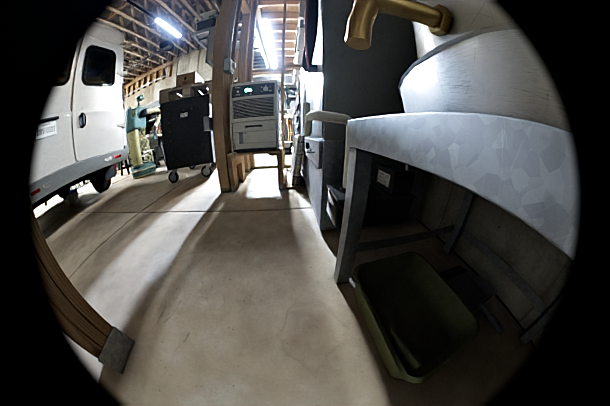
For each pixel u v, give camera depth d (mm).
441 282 302
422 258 392
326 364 228
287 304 386
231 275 468
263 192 1179
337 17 338
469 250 424
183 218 791
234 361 217
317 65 508
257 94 953
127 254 434
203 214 847
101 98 607
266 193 1160
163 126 1181
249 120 1026
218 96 884
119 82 804
